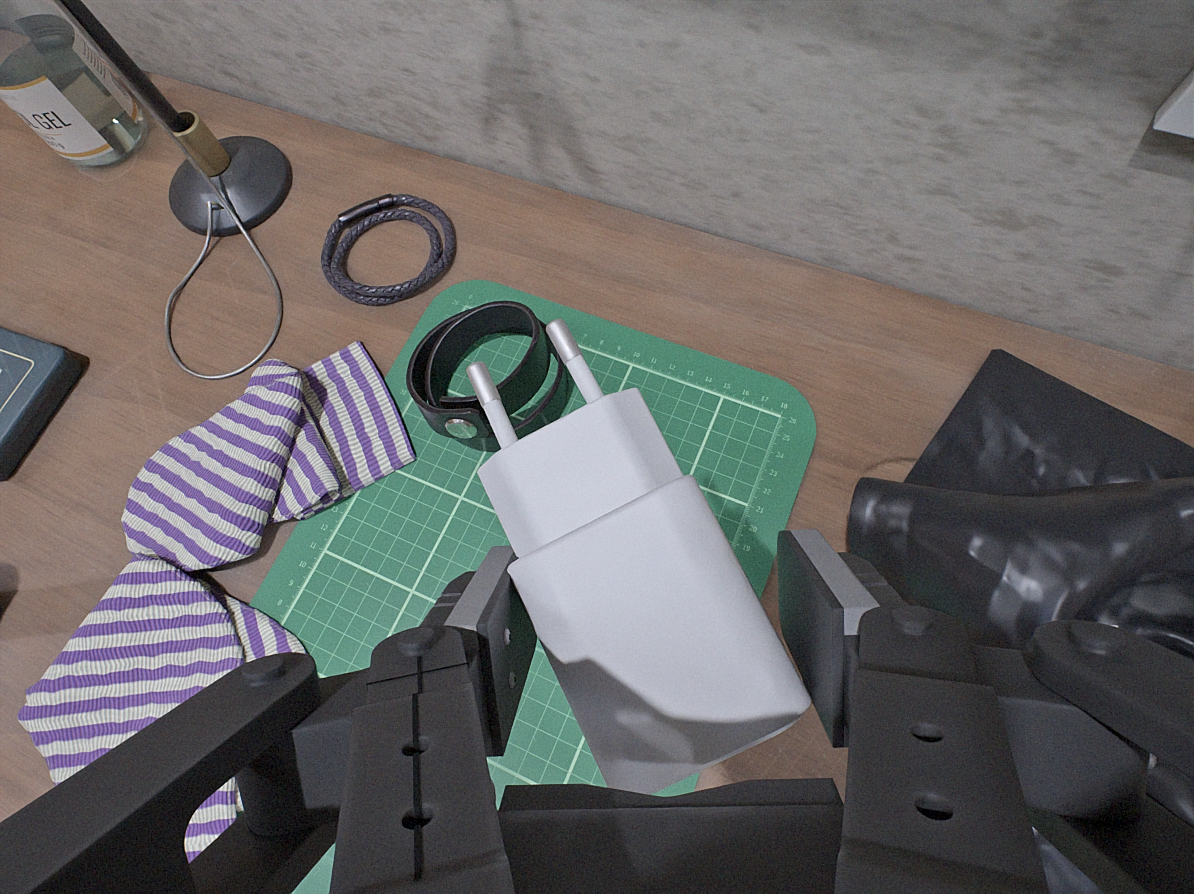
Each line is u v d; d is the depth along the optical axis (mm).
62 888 55
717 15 266
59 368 354
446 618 108
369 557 316
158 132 434
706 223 375
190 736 72
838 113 283
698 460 323
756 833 54
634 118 329
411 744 60
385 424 337
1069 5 217
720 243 372
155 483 336
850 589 97
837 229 340
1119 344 334
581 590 108
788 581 120
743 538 308
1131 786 73
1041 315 337
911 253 335
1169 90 227
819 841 53
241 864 79
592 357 348
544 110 348
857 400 332
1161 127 229
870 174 303
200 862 80
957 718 57
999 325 342
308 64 390
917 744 54
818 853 52
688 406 334
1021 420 313
